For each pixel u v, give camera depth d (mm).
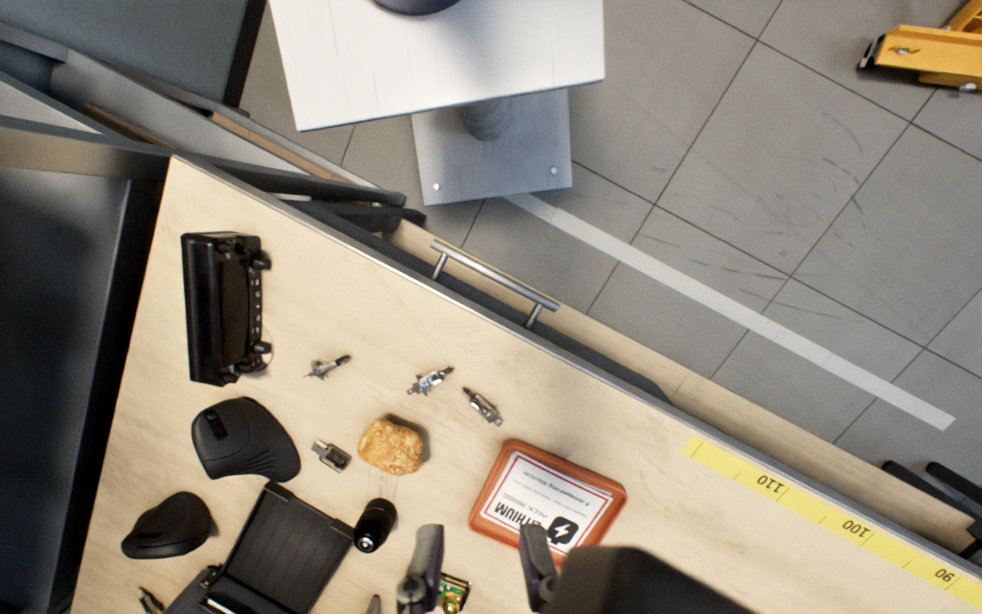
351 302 382
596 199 1142
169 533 435
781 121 1033
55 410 468
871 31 960
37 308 431
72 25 748
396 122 1154
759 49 997
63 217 397
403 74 409
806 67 996
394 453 359
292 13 407
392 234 986
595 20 375
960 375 1145
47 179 387
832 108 1011
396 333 385
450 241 1229
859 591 397
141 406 449
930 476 1236
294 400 421
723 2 981
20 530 534
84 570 539
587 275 1203
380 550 462
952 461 1215
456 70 402
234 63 1111
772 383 1221
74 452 482
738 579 411
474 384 389
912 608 394
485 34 390
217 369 353
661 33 1014
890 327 1135
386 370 397
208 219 377
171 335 418
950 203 1035
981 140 990
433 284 385
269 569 487
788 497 379
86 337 433
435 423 406
